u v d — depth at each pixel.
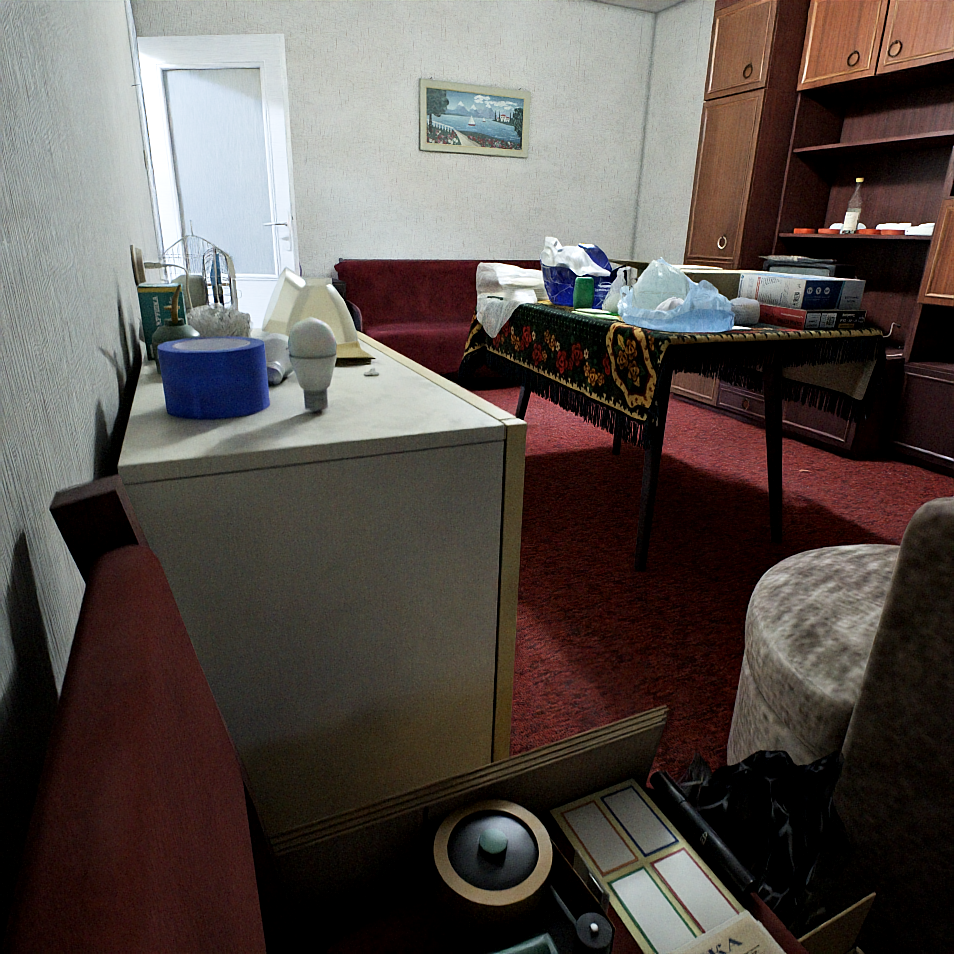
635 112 4.895
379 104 4.150
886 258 3.372
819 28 3.138
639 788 0.638
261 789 0.712
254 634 0.644
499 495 0.709
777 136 3.359
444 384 0.861
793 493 2.666
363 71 4.046
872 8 2.889
